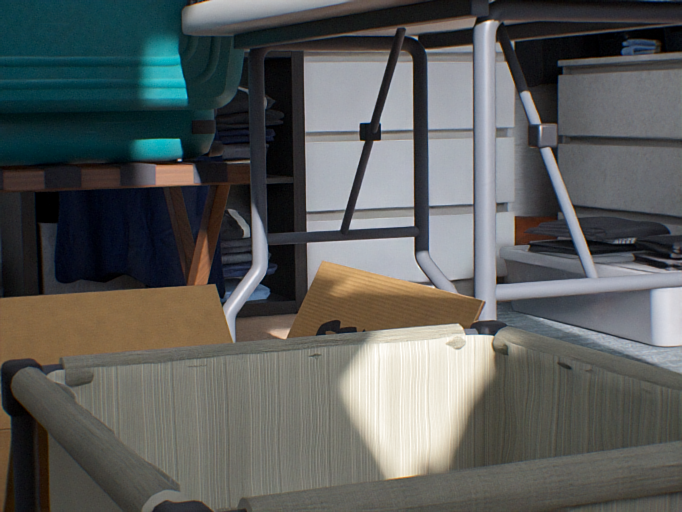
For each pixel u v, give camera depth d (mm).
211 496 895
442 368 953
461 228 4167
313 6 1450
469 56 4167
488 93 1294
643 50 4076
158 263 3647
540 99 4709
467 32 1857
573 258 3613
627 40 4058
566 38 4566
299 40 1679
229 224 3898
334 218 4045
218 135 3843
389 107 4037
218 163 2102
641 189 3973
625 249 3725
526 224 4481
